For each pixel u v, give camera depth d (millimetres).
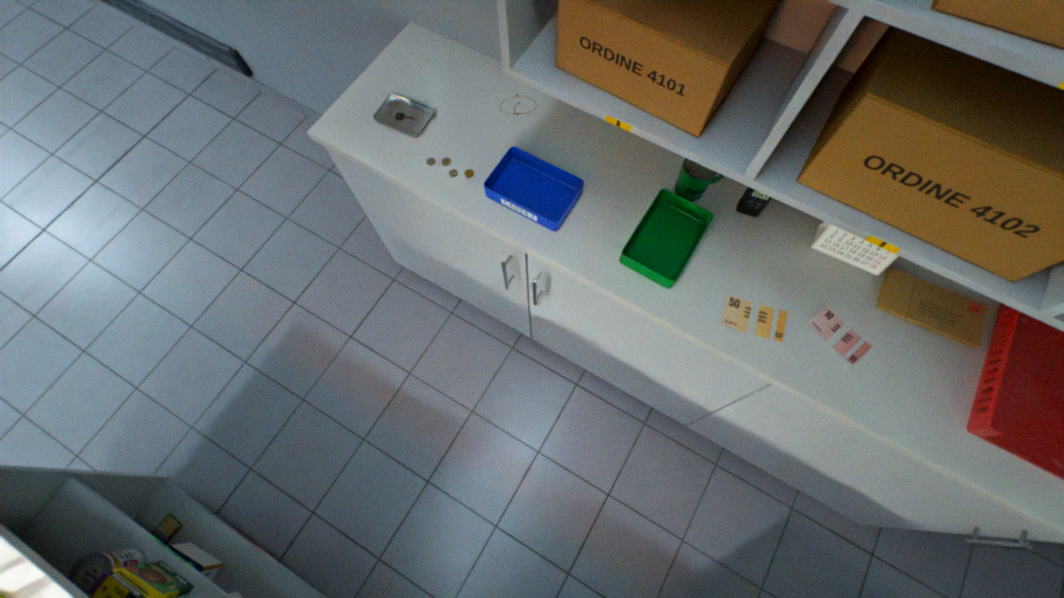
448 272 1808
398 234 1741
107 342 2056
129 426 1934
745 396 1325
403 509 1828
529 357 2035
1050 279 776
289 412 1954
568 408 1960
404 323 2086
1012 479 1016
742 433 1575
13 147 2407
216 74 2572
